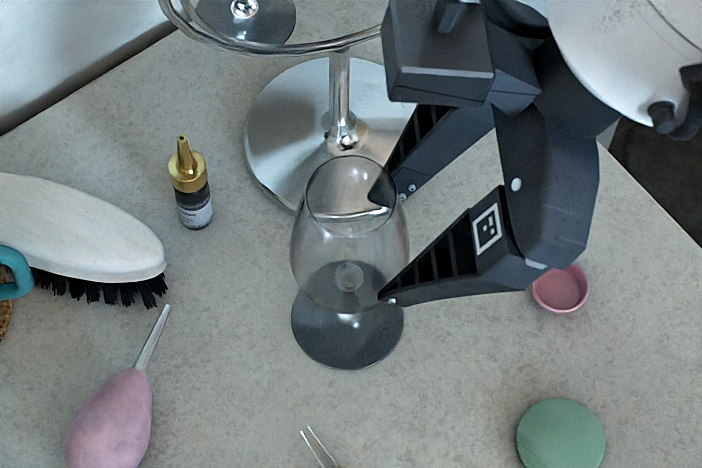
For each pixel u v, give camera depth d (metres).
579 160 0.612
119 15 0.873
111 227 0.786
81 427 0.742
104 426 0.739
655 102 0.568
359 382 0.797
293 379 0.797
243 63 0.890
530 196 0.607
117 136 0.866
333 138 0.844
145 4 0.882
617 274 0.828
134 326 0.810
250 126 0.860
